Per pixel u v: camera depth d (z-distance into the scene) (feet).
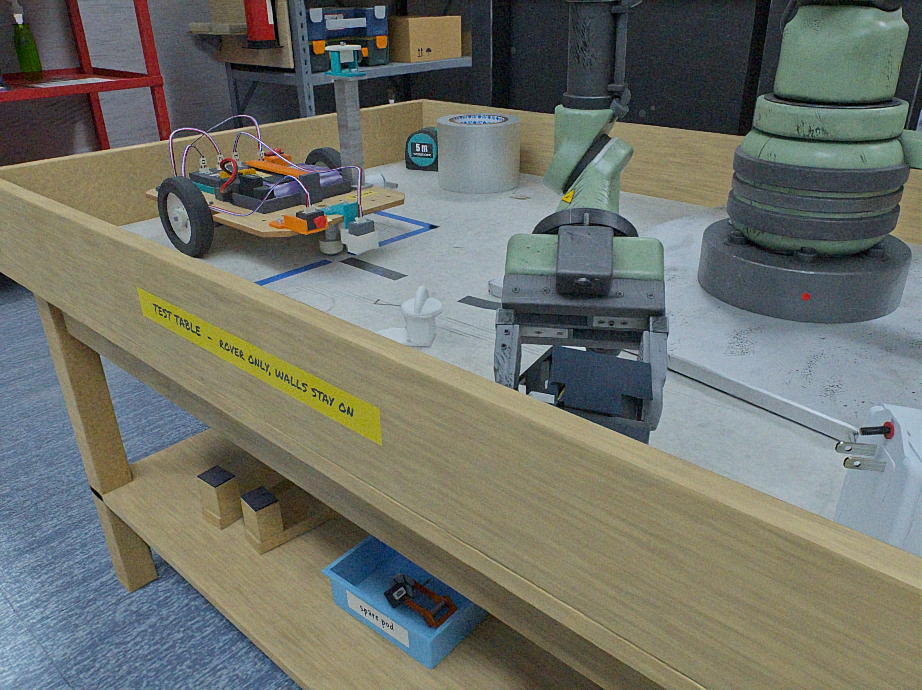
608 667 1.408
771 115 2.022
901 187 2.054
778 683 0.985
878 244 2.063
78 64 8.055
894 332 1.992
